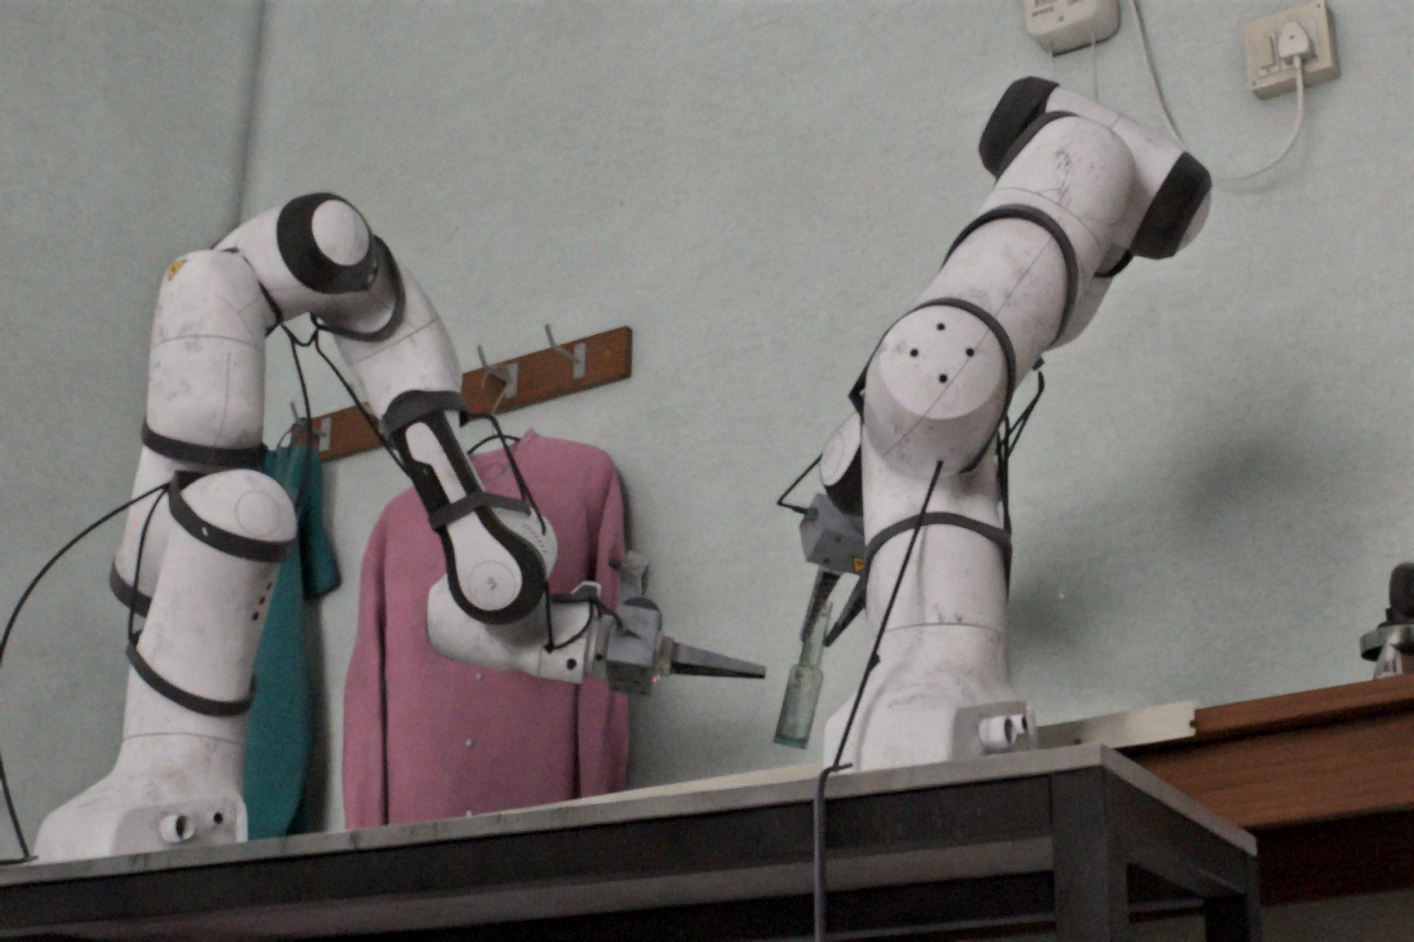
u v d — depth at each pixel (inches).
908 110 113.20
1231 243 100.86
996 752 62.23
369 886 62.06
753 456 111.42
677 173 120.29
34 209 124.40
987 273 68.10
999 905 69.18
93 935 77.57
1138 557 98.35
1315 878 86.89
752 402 112.54
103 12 132.08
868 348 109.76
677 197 119.73
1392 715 69.83
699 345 115.59
